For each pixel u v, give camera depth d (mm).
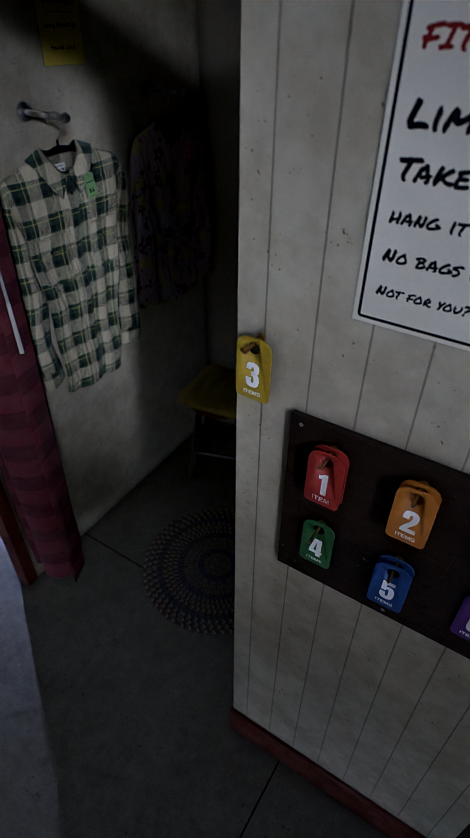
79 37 1502
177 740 1712
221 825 1539
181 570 2206
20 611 2063
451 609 875
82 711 1780
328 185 624
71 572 1927
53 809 1567
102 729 1737
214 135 2068
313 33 548
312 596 1100
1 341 1355
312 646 1207
